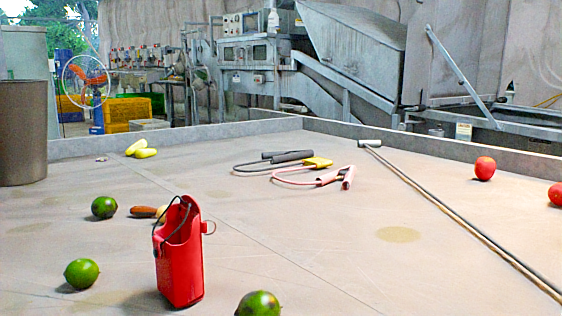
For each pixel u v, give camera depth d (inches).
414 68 99.88
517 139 86.35
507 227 35.56
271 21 140.64
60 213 39.02
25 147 47.12
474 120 90.80
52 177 51.58
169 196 44.03
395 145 68.98
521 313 23.24
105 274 27.64
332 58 124.13
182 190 46.01
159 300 24.59
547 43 129.25
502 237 33.50
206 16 297.99
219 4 281.19
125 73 254.79
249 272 27.91
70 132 266.89
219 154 64.59
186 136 73.61
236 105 286.16
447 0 106.84
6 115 45.17
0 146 45.98
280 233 34.35
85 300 24.58
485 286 26.09
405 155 63.79
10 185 47.49
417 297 24.88
